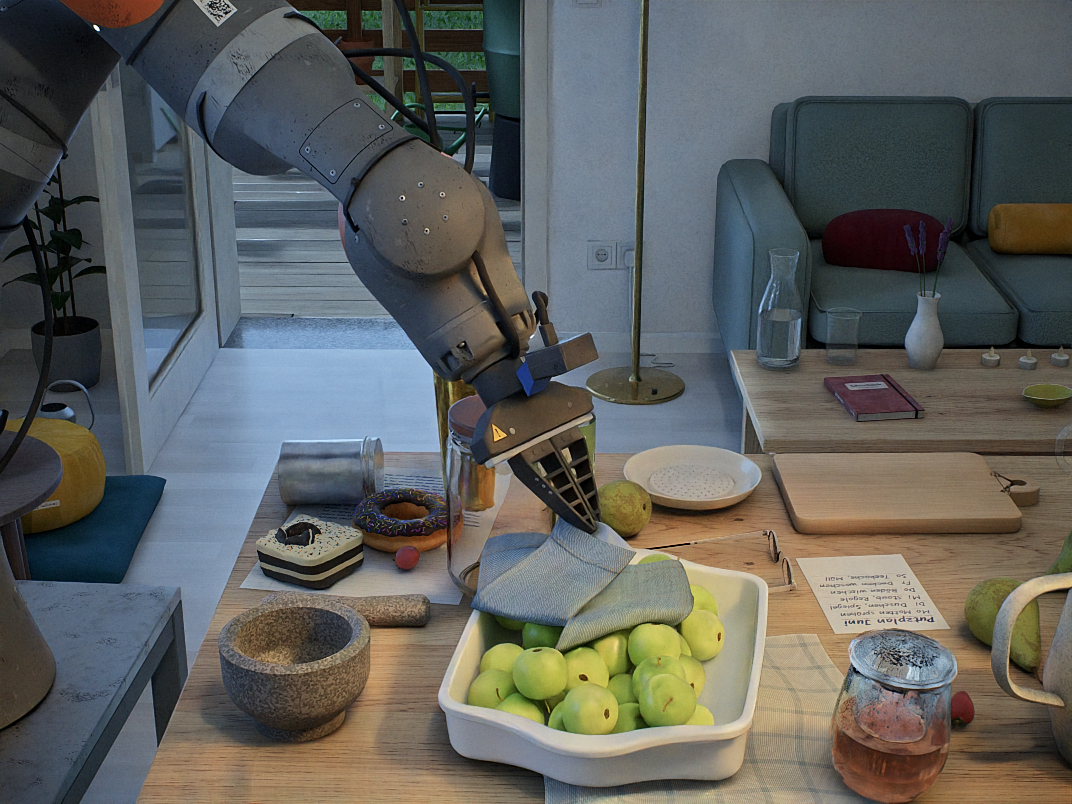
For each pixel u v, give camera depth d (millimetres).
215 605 3344
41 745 1486
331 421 4296
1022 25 4456
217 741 1269
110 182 3674
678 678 1189
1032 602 1389
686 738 1171
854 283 3987
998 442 3083
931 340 3402
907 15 4451
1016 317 3864
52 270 4392
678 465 1742
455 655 1281
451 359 1324
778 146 4424
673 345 4799
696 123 4570
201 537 3642
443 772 1230
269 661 1317
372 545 1565
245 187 6727
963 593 1499
